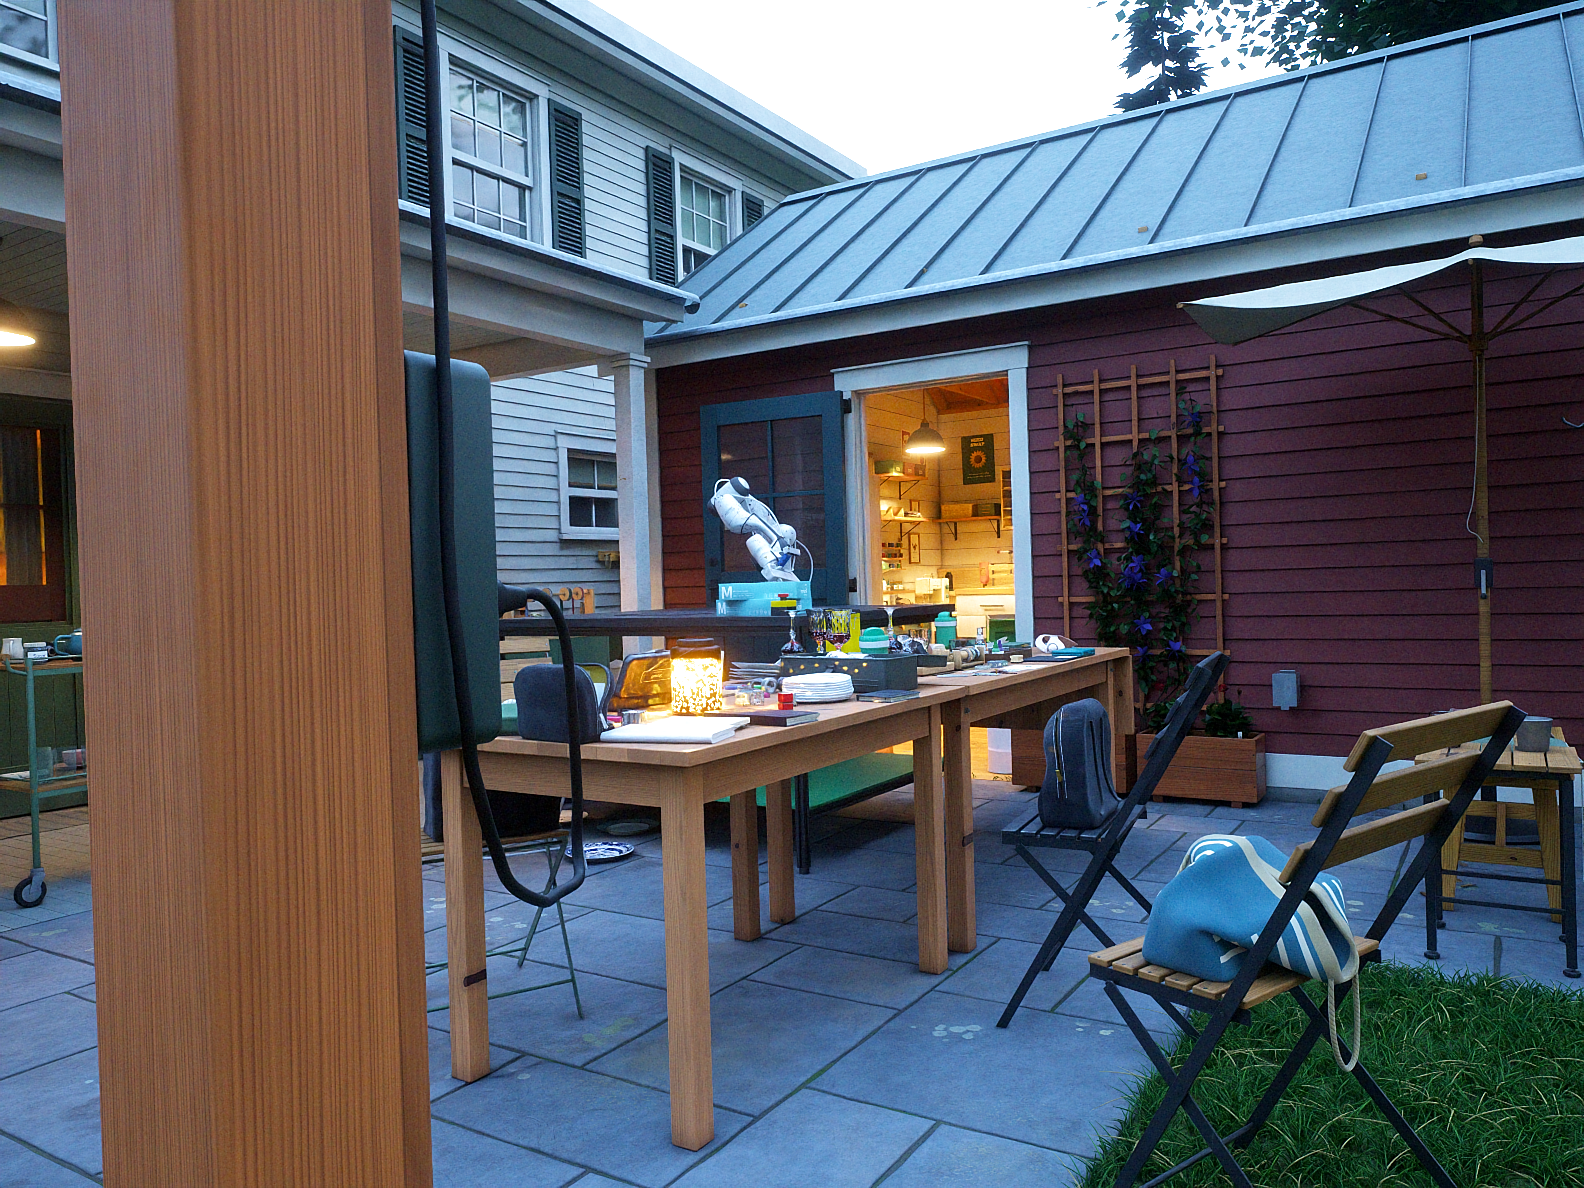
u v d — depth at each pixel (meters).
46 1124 2.259
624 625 4.394
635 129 9.590
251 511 0.406
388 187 0.455
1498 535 4.532
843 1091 2.296
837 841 4.478
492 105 8.431
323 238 0.431
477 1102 2.296
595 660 6.191
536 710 2.172
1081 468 5.441
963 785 3.097
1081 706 2.625
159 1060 0.413
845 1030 2.603
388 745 0.451
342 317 0.437
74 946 3.420
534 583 8.504
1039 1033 2.553
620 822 4.875
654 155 9.753
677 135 10.082
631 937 3.339
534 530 8.513
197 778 0.393
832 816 4.969
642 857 4.330
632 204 9.547
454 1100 2.309
